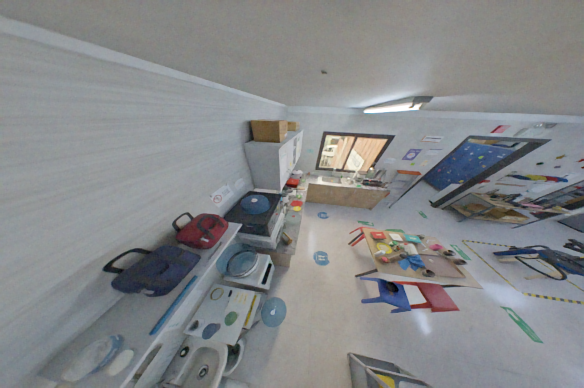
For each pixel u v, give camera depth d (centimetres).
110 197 38.5
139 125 41.7
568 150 194.7
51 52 26.6
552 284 182.2
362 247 223.0
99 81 32.8
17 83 24.2
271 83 62.3
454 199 301.8
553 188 244.5
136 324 40.1
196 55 34.5
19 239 27.1
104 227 38.5
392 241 154.0
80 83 30.4
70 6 19.3
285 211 174.4
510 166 225.4
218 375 69.8
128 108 38.6
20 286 28.1
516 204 231.2
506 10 16.8
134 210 44.6
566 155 200.1
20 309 28.6
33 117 26.1
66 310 34.7
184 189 61.2
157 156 48.1
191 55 34.6
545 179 218.8
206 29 23.4
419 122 196.0
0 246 25.4
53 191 29.7
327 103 145.9
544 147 196.4
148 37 26.8
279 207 118.6
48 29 25.4
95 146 34.1
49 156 28.5
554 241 250.3
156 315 42.1
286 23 21.0
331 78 50.0
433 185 448.1
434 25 20.0
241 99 90.0
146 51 33.3
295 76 49.4
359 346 126.3
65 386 36.6
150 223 50.1
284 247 135.0
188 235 54.3
